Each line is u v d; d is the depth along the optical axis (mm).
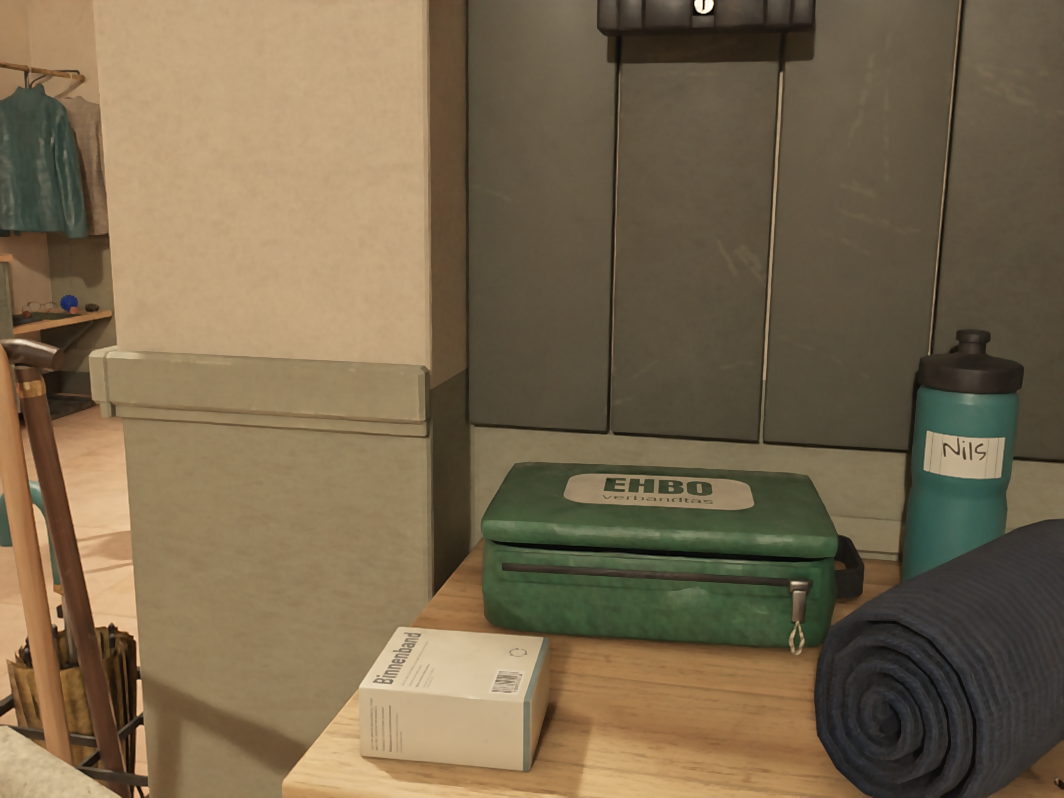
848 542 783
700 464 899
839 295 829
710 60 816
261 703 904
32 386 1044
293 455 850
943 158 793
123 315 859
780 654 695
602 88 838
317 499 853
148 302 852
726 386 863
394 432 818
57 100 4713
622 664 677
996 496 754
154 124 820
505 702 544
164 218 834
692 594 694
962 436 742
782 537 684
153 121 820
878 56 789
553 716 610
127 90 820
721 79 817
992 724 477
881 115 797
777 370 852
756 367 855
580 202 860
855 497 876
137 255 846
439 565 864
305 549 865
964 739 484
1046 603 539
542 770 553
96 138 4992
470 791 533
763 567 684
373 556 852
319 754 566
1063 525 623
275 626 886
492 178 872
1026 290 798
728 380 862
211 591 893
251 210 816
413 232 791
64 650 1314
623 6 768
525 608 714
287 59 786
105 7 810
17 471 1026
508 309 892
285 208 810
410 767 555
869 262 819
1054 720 518
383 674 570
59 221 4852
